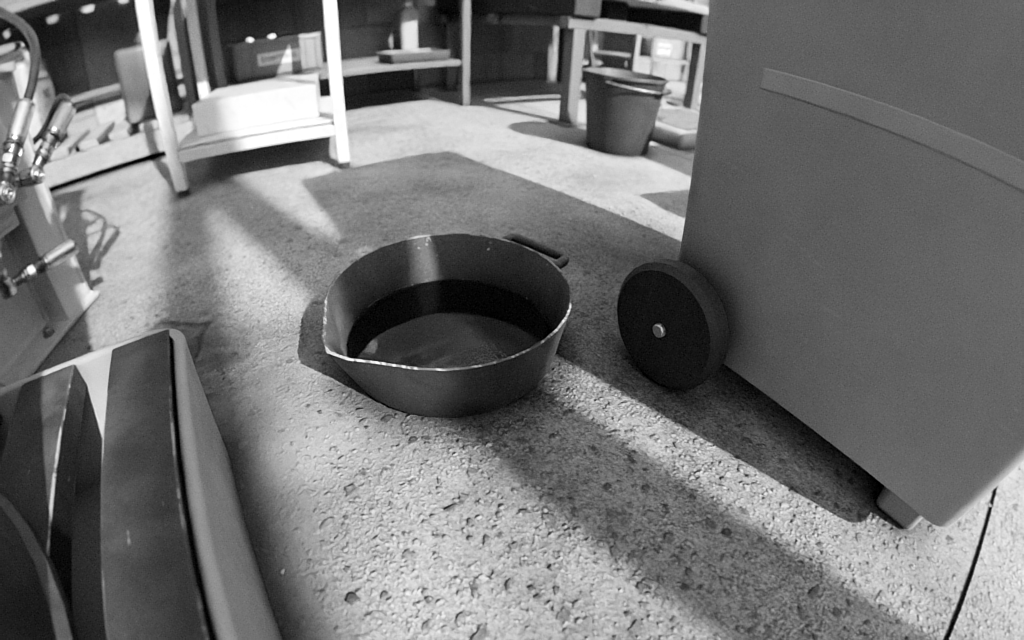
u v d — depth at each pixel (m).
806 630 0.343
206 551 0.236
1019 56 0.183
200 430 0.341
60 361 0.596
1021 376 0.253
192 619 0.200
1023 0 0.162
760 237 0.451
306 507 0.448
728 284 0.510
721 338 0.507
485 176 1.264
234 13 1.818
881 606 0.349
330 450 0.511
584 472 0.501
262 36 1.965
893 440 0.379
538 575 0.405
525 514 0.458
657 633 0.357
